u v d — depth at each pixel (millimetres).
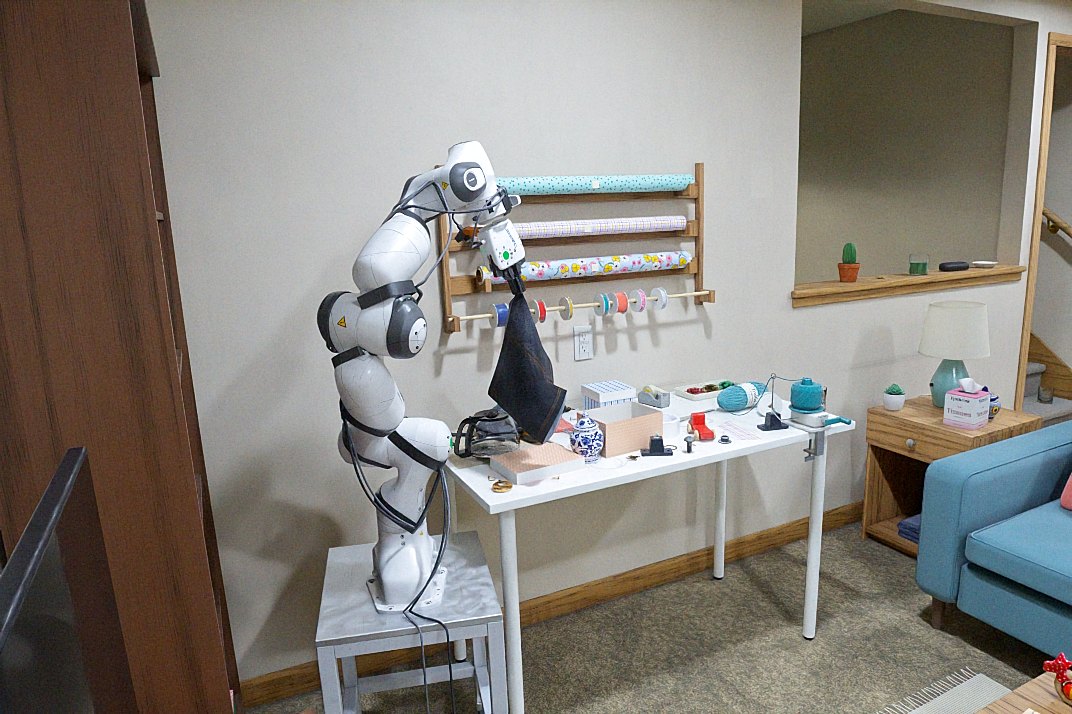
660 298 2370
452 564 1706
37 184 991
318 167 1924
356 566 1712
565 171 2246
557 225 2175
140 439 1110
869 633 2336
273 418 1990
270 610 2082
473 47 2049
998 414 2718
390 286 1315
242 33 1785
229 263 1869
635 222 2292
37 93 972
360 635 1430
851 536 3021
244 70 1802
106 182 1028
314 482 2073
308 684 2161
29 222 995
